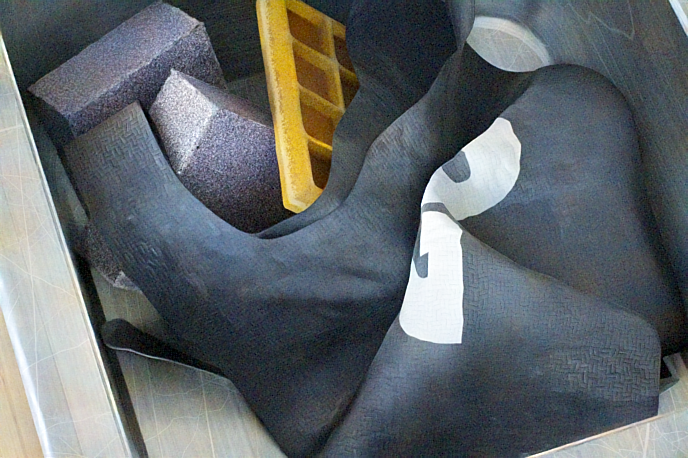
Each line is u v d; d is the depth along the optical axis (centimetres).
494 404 100.5
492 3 118.6
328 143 102.0
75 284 90.8
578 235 103.5
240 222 102.8
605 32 109.7
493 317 98.0
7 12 99.8
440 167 102.9
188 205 97.5
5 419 87.4
